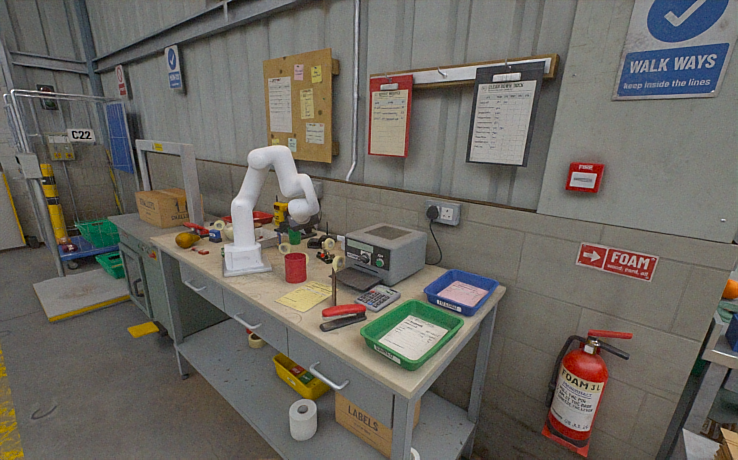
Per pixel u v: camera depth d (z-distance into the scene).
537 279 1.170
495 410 1.399
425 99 1.358
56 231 3.850
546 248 1.128
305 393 1.459
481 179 1.281
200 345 1.828
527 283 1.196
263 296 1.092
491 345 1.344
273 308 1.020
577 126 0.997
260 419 1.370
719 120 0.809
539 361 1.230
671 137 0.871
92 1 3.636
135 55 3.056
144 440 1.523
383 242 1.166
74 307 2.482
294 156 1.865
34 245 3.825
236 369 1.653
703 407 1.016
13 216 3.705
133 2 2.962
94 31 3.832
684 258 0.906
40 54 3.739
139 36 3.039
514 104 1.074
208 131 2.593
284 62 1.748
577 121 0.994
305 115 1.732
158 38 2.788
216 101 2.418
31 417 1.619
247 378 1.596
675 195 0.890
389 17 1.381
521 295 1.219
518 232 1.177
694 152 0.849
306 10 1.667
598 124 0.964
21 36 3.653
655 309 0.972
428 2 1.263
